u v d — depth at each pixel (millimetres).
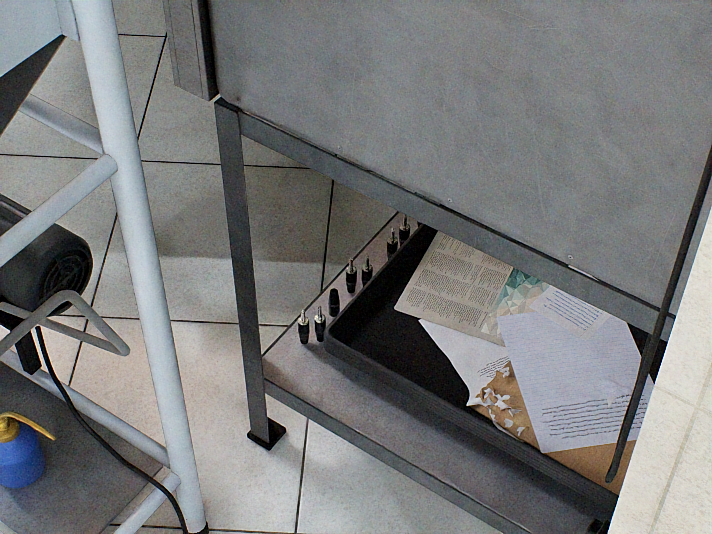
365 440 1880
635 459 1105
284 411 2153
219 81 1498
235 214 1678
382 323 1987
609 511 1788
